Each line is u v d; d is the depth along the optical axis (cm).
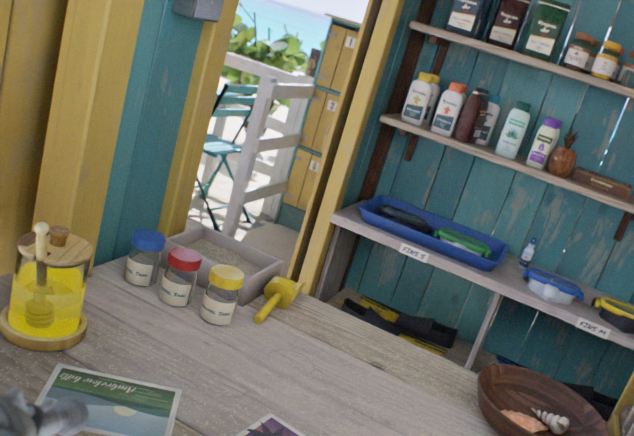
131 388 73.3
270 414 76.3
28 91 85.6
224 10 104.8
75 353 76.5
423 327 218.6
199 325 91.3
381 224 197.7
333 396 84.1
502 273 193.0
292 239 407.0
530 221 210.8
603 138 197.2
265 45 589.8
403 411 85.5
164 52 98.1
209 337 89.0
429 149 219.9
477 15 185.5
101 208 92.2
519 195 210.7
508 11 189.6
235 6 107.3
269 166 439.0
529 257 202.4
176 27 98.4
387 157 226.4
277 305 103.4
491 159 188.8
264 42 564.2
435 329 224.6
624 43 189.9
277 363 87.8
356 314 211.7
